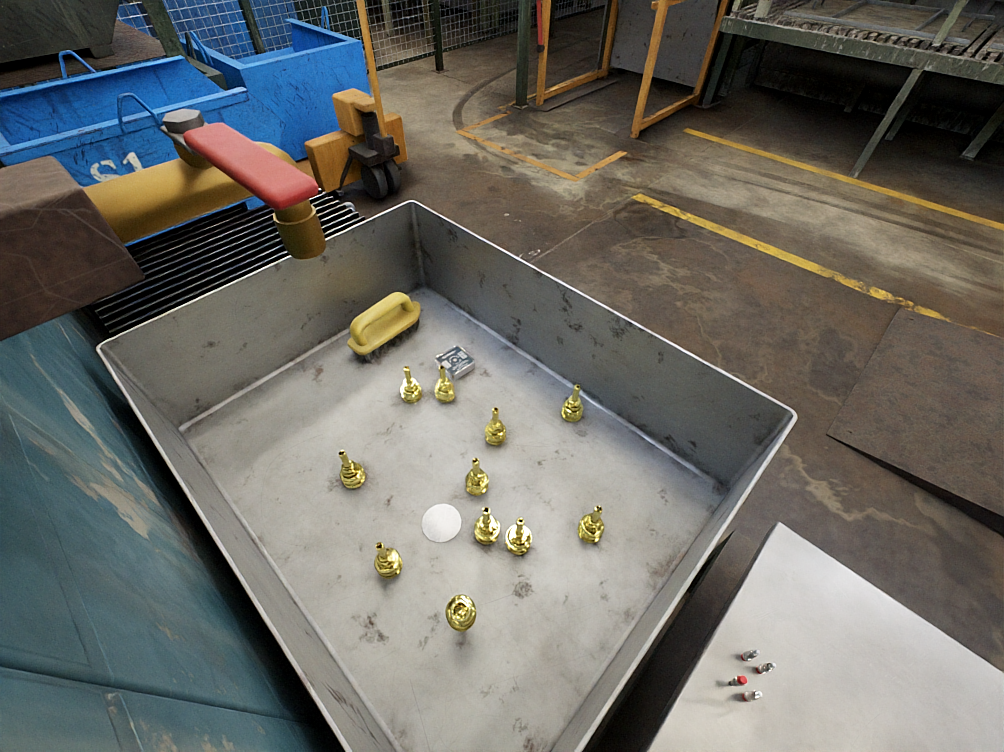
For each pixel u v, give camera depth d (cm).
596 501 64.8
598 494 65.5
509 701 49.5
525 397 77.1
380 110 205.7
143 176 18.0
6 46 90.0
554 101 332.4
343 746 32.0
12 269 15.4
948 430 140.3
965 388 151.3
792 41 243.4
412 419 74.2
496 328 86.2
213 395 74.4
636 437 71.8
